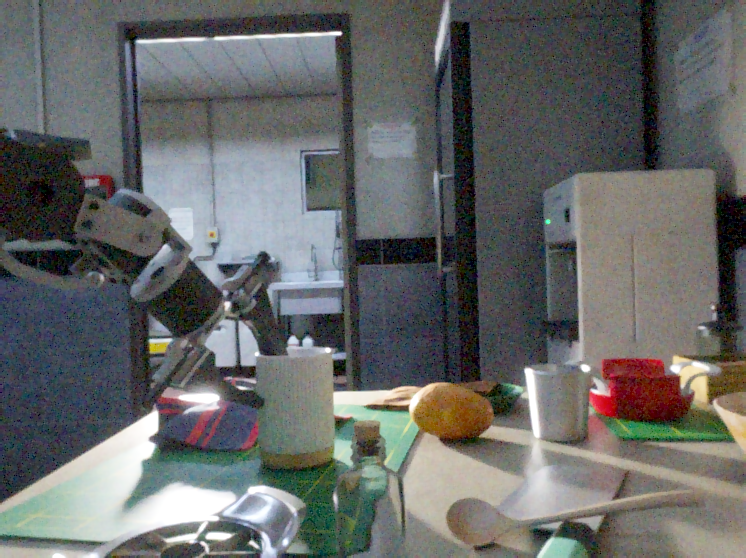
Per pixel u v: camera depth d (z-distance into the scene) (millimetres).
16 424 2687
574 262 1817
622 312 1520
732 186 1538
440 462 591
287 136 6170
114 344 2673
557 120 1927
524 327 1939
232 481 548
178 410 706
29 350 2681
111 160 2669
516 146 1931
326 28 2713
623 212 1517
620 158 1925
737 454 586
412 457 610
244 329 5629
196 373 526
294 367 566
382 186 2645
